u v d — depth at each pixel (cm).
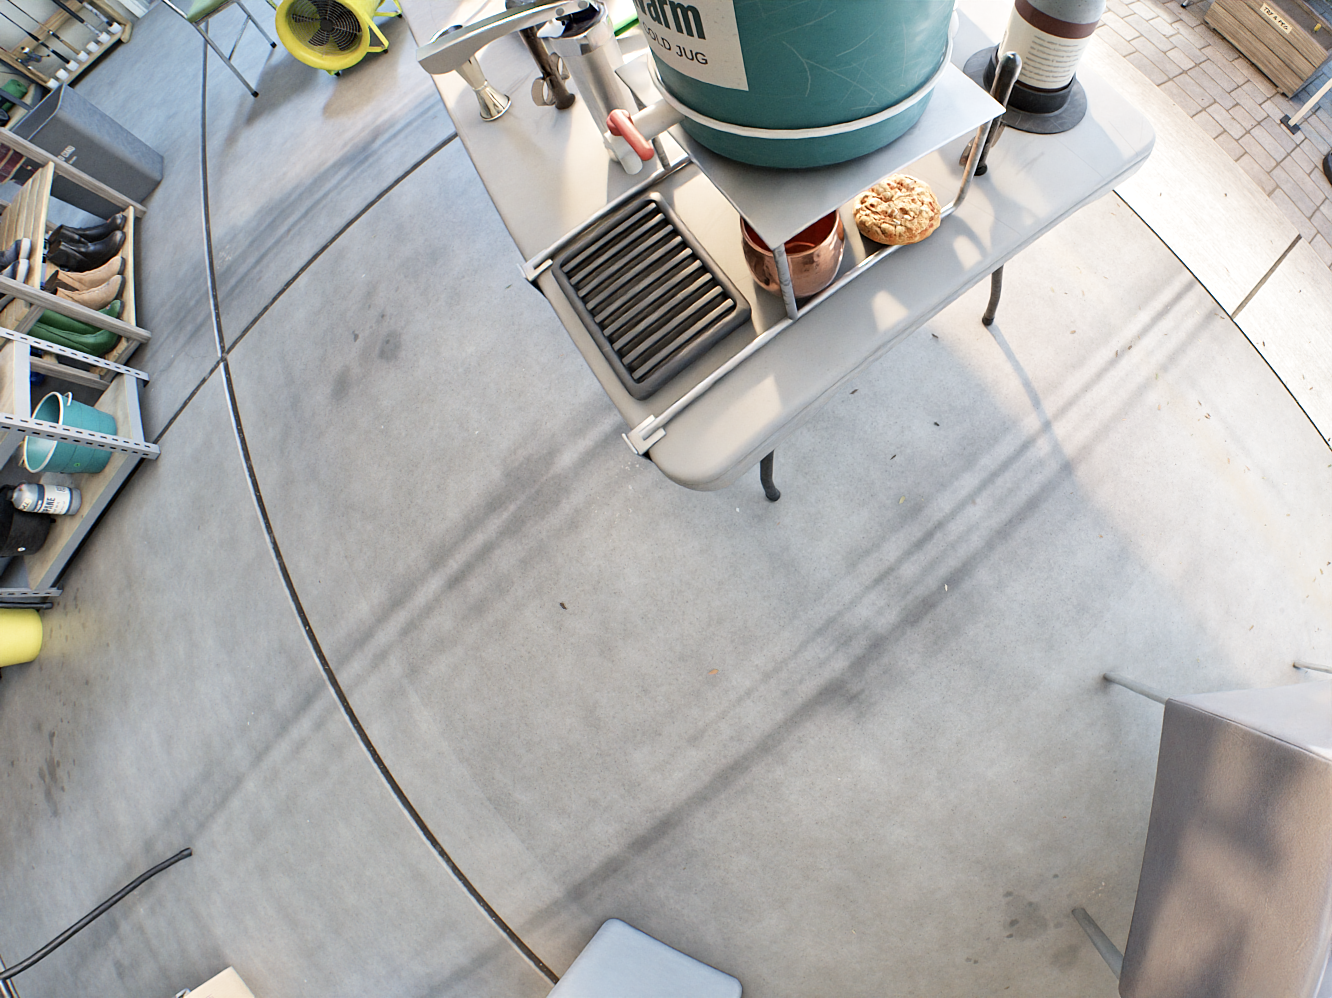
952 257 53.5
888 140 36.5
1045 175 58.0
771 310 49.4
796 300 50.0
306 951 61.2
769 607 111.4
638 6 24.1
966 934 98.6
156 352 87.4
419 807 83.5
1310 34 160.8
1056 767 111.8
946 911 99.7
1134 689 103.6
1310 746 55.6
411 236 115.3
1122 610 122.8
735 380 47.4
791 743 105.1
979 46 62.1
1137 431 134.0
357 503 97.7
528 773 92.5
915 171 55.4
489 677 96.1
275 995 53.1
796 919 94.5
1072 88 58.0
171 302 91.9
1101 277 143.1
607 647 103.3
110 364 70.6
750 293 49.5
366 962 65.9
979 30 63.0
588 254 45.8
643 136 31.3
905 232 50.4
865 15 24.2
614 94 41.6
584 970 66.7
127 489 76.2
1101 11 46.1
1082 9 44.9
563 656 100.9
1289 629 128.3
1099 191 61.3
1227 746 69.4
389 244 113.5
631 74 36.7
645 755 99.0
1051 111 59.5
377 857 76.5
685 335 45.5
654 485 113.3
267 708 77.9
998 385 130.9
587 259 46.2
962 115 39.9
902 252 52.8
